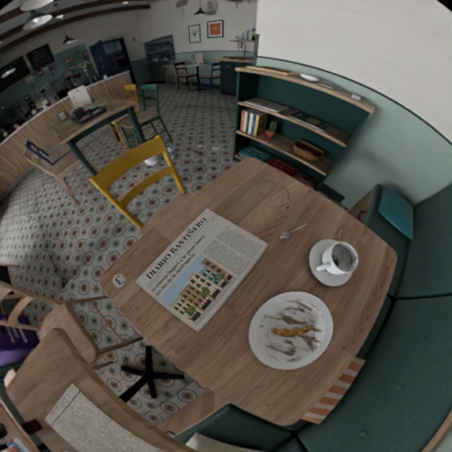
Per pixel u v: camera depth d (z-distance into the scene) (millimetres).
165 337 318
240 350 307
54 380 204
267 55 691
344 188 1253
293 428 313
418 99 336
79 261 1128
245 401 242
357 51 352
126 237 1237
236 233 428
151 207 1369
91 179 461
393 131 610
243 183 521
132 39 2071
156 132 1859
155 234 437
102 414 180
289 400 236
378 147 773
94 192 1475
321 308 331
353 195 1231
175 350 304
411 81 286
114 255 1165
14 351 435
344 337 306
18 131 1171
